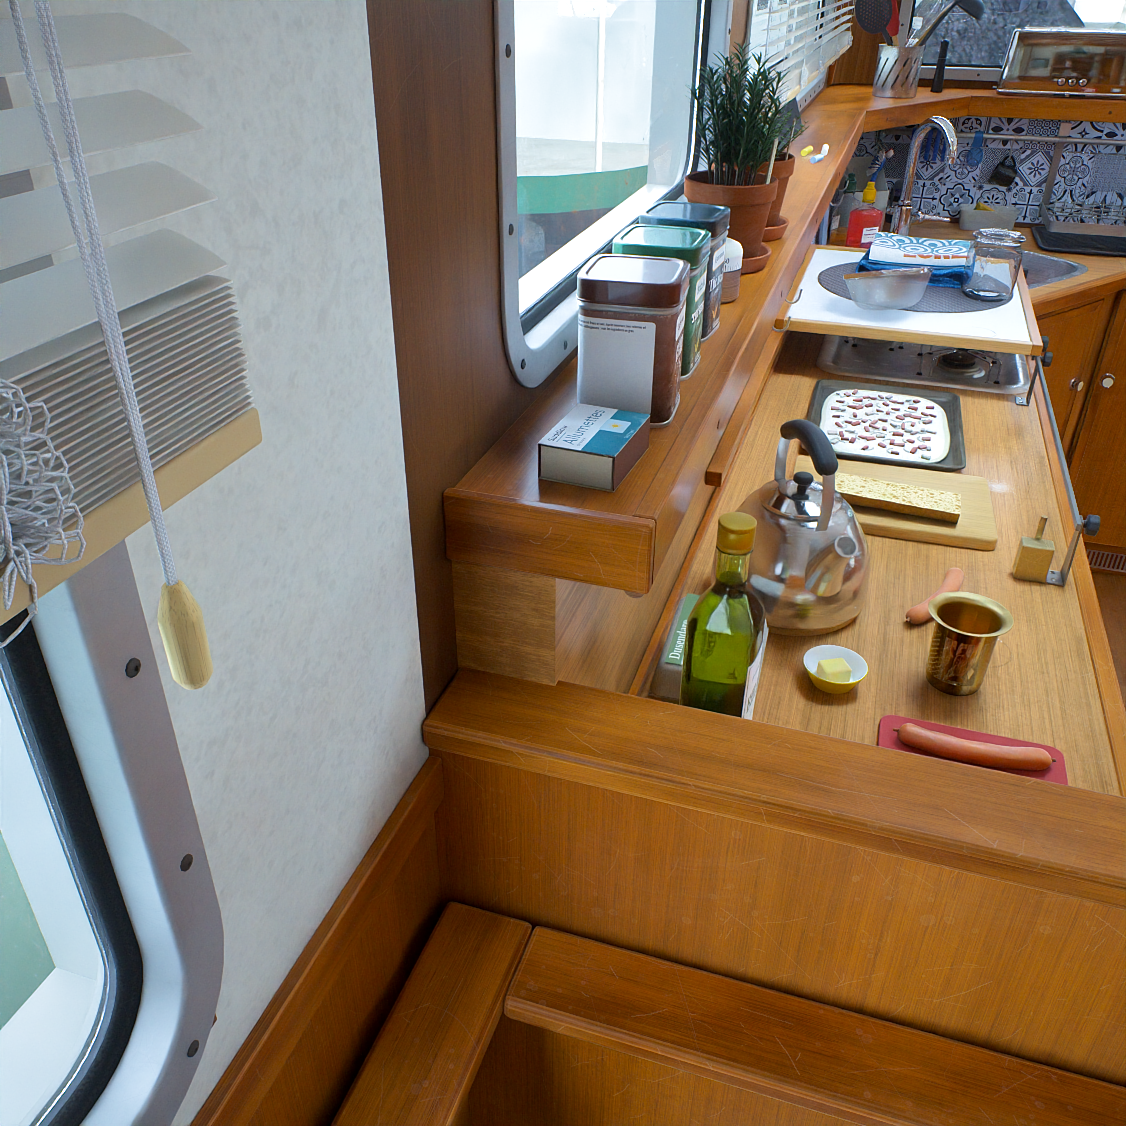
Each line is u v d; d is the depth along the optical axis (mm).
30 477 266
